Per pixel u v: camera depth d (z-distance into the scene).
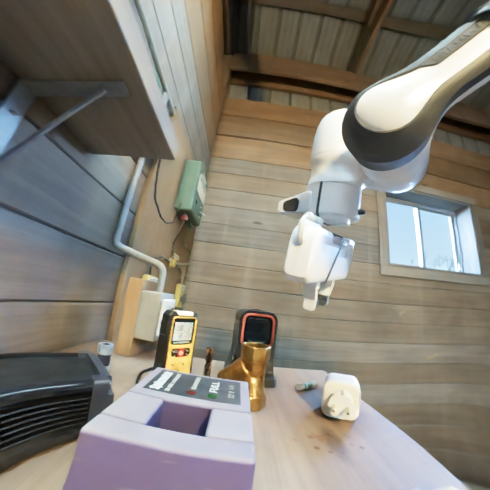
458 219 1.781
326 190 0.306
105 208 0.504
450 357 1.320
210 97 1.331
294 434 0.236
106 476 0.107
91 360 0.237
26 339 0.306
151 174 0.702
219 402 0.191
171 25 0.625
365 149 0.213
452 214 1.843
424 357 1.316
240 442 0.133
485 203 1.707
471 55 0.159
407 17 1.775
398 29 1.831
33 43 0.204
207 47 1.056
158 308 0.465
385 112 0.185
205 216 1.521
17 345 0.291
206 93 1.221
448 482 0.174
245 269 1.432
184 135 0.939
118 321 0.588
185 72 0.848
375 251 1.512
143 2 0.463
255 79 2.170
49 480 0.135
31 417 0.148
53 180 0.335
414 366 1.298
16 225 0.277
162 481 0.108
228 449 0.123
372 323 1.373
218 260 1.441
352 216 0.303
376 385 1.260
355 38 1.981
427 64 0.175
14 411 0.141
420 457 0.197
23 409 0.144
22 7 0.178
